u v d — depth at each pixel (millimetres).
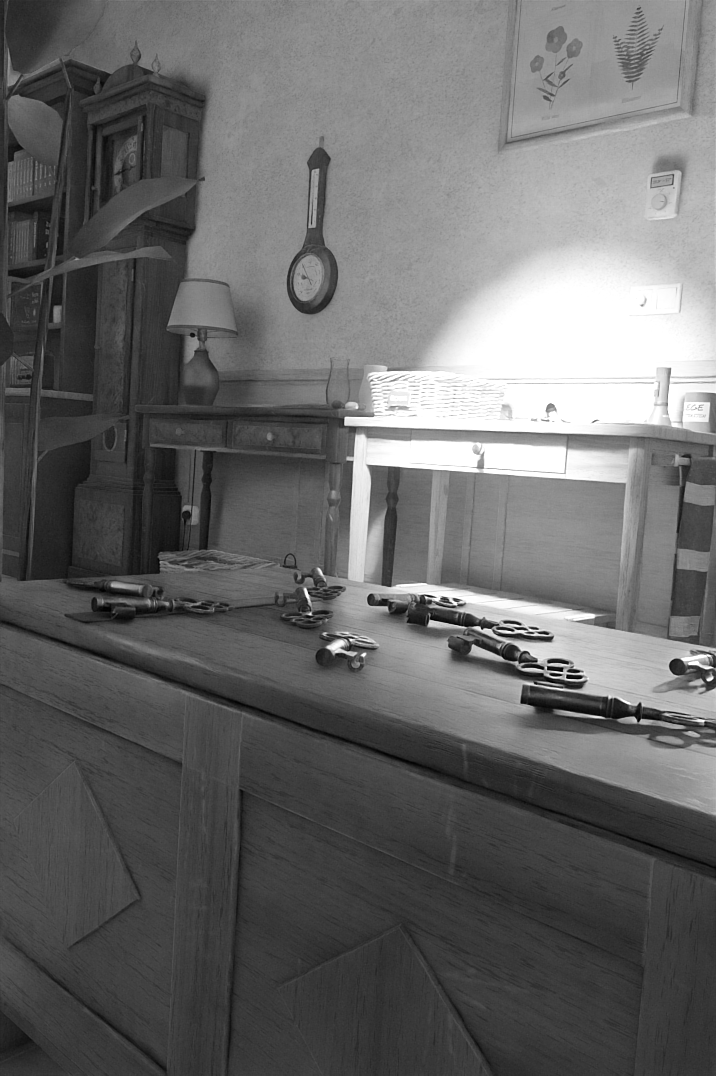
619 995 510
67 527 4445
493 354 3057
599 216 2794
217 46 3982
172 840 783
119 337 4068
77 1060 880
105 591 1040
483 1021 571
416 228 3266
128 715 815
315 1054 664
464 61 3118
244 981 723
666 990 485
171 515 4128
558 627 997
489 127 3054
